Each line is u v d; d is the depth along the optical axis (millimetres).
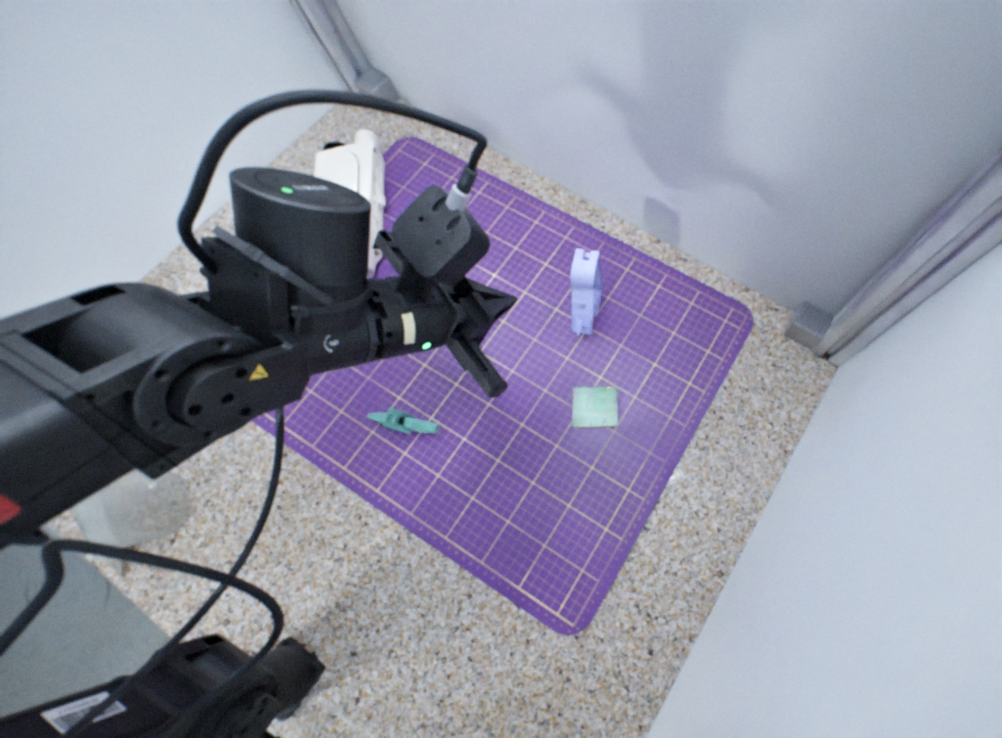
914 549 208
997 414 207
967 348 269
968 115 292
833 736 188
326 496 494
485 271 580
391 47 583
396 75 631
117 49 460
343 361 277
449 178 626
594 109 472
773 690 255
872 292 412
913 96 300
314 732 426
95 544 194
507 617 457
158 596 462
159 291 212
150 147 521
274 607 258
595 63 423
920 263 358
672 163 473
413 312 305
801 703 222
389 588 465
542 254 588
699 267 585
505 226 601
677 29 353
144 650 1148
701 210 507
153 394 185
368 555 475
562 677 440
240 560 309
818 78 324
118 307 193
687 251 586
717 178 455
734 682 309
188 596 462
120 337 185
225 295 229
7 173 441
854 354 505
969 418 226
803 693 226
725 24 330
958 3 251
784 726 225
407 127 659
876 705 175
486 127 611
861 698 185
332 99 187
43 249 489
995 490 181
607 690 437
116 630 1162
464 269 289
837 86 322
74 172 479
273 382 226
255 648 448
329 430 514
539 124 543
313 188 235
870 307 429
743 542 479
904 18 270
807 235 451
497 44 474
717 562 473
